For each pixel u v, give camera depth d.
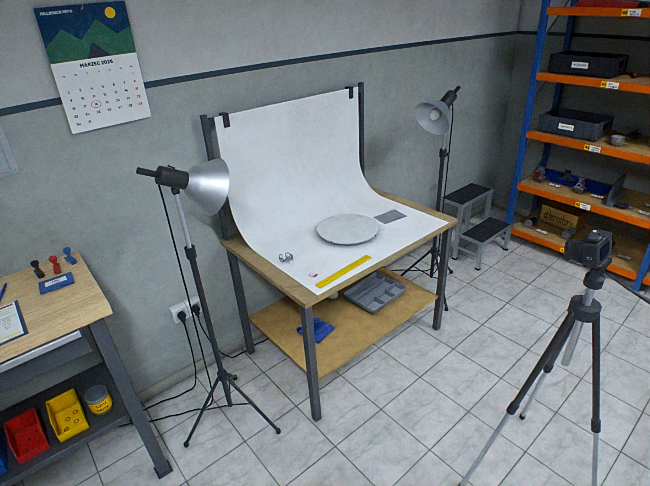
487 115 3.283
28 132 1.387
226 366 2.313
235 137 1.858
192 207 1.909
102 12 1.388
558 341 1.270
